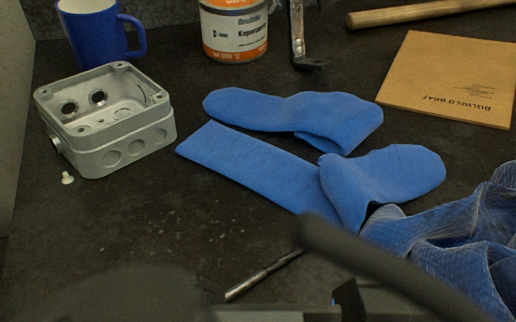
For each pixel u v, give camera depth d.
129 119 0.497
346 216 0.416
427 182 0.482
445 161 0.518
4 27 0.752
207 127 0.563
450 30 0.745
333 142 0.534
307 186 0.482
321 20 0.794
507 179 0.431
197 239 0.443
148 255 0.432
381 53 0.702
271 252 0.430
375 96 0.617
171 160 0.531
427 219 0.398
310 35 0.755
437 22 0.767
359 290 0.182
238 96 0.612
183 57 0.713
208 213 0.468
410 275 0.071
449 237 0.423
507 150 0.529
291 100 0.581
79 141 0.477
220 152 0.526
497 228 0.422
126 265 0.424
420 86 0.622
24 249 0.443
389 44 0.721
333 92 0.573
